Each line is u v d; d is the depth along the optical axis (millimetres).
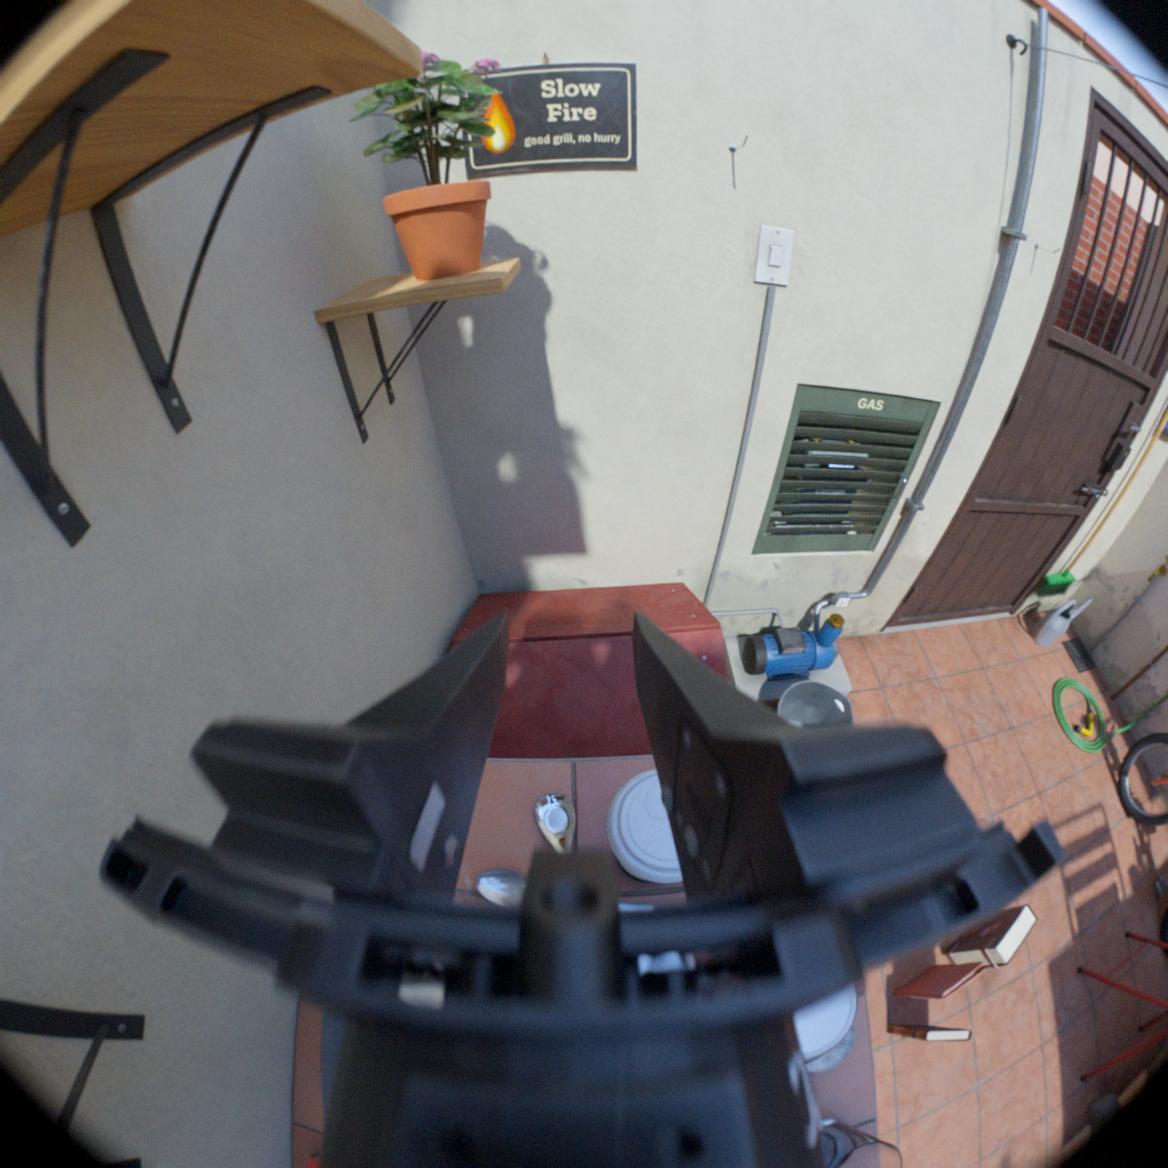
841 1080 213
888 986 730
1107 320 608
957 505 1123
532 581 1336
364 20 83
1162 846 621
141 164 116
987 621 1596
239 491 357
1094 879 700
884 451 1014
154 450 246
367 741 51
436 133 371
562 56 435
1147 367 651
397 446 760
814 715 1310
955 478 1050
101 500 198
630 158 570
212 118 110
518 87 472
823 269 697
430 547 942
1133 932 470
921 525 1186
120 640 213
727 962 54
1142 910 504
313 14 61
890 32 311
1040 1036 409
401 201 397
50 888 103
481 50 418
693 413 950
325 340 491
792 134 512
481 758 99
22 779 112
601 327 811
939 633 1580
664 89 477
